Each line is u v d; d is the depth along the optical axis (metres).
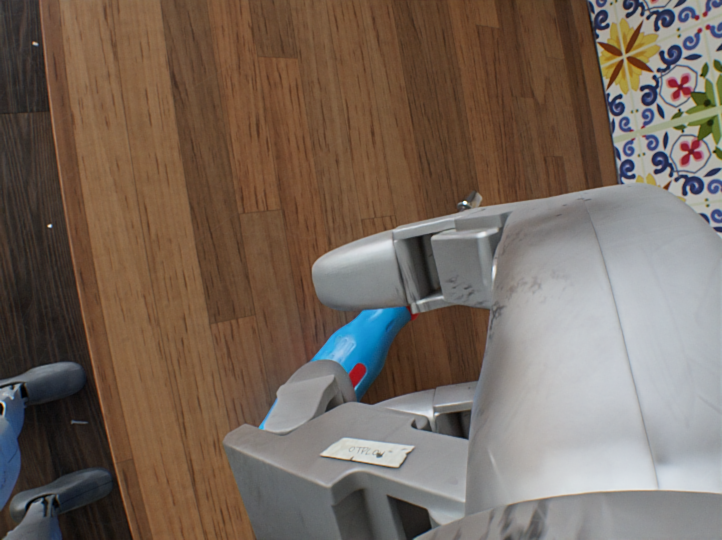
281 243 0.235
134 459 0.198
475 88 0.302
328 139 0.250
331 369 0.126
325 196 0.248
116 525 0.969
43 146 0.931
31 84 0.921
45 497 0.889
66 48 0.190
